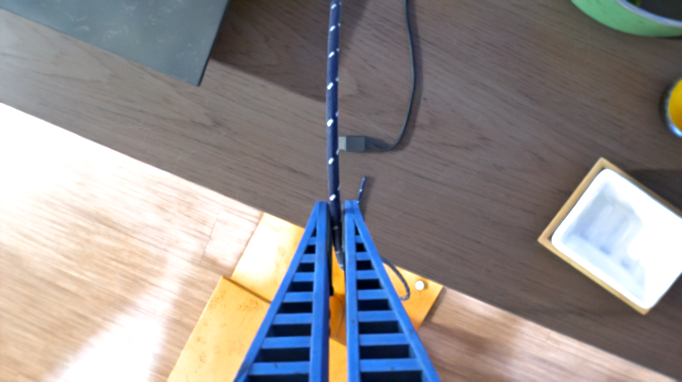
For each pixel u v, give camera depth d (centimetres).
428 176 58.0
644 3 54.1
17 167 141.0
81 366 145.0
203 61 53.9
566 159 56.4
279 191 59.6
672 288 56.7
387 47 57.0
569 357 132.5
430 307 133.3
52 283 143.4
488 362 134.5
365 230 18.6
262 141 59.2
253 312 79.6
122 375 144.1
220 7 53.2
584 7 53.2
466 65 56.4
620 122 55.6
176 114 59.8
